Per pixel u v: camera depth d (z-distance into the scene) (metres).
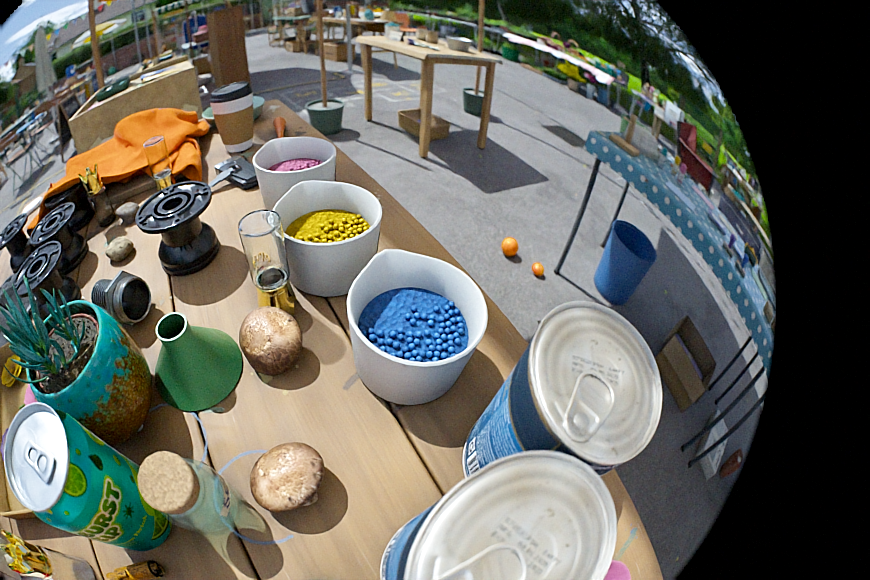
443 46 1.815
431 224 1.655
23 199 2.468
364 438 0.230
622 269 1.157
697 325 1.154
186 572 0.161
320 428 0.236
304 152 0.401
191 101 0.888
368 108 2.442
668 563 0.422
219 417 0.241
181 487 0.142
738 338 1.012
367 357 0.216
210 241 0.340
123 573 0.138
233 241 0.366
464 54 1.635
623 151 0.833
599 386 0.126
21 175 3.131
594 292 1.350
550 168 2.116
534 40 5.051
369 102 2.406
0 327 0.130
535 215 1.720
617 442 0.106
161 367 0.241
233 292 0.319
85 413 0.168
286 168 0.391
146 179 0.457
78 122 0.726
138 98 0.791
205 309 0.307
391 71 3.800
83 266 0.359
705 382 0.794
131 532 0.137
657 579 0.090
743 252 0.523
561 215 1.732
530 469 0.107
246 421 0.239
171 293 0.326
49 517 0.089
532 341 0.141
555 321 0.150
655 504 0.661
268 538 0.184
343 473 0.214
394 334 0.236
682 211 0.643
